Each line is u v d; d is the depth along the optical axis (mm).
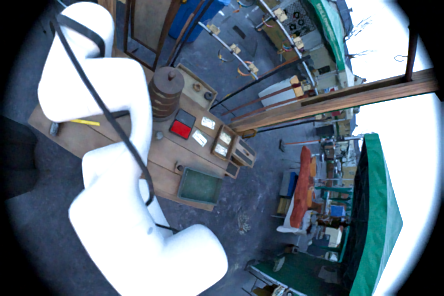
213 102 1594
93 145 366
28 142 320
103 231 60
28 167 317
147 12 532
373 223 837
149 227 98
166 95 406
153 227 105
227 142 822
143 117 113
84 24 51
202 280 87
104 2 180
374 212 891
